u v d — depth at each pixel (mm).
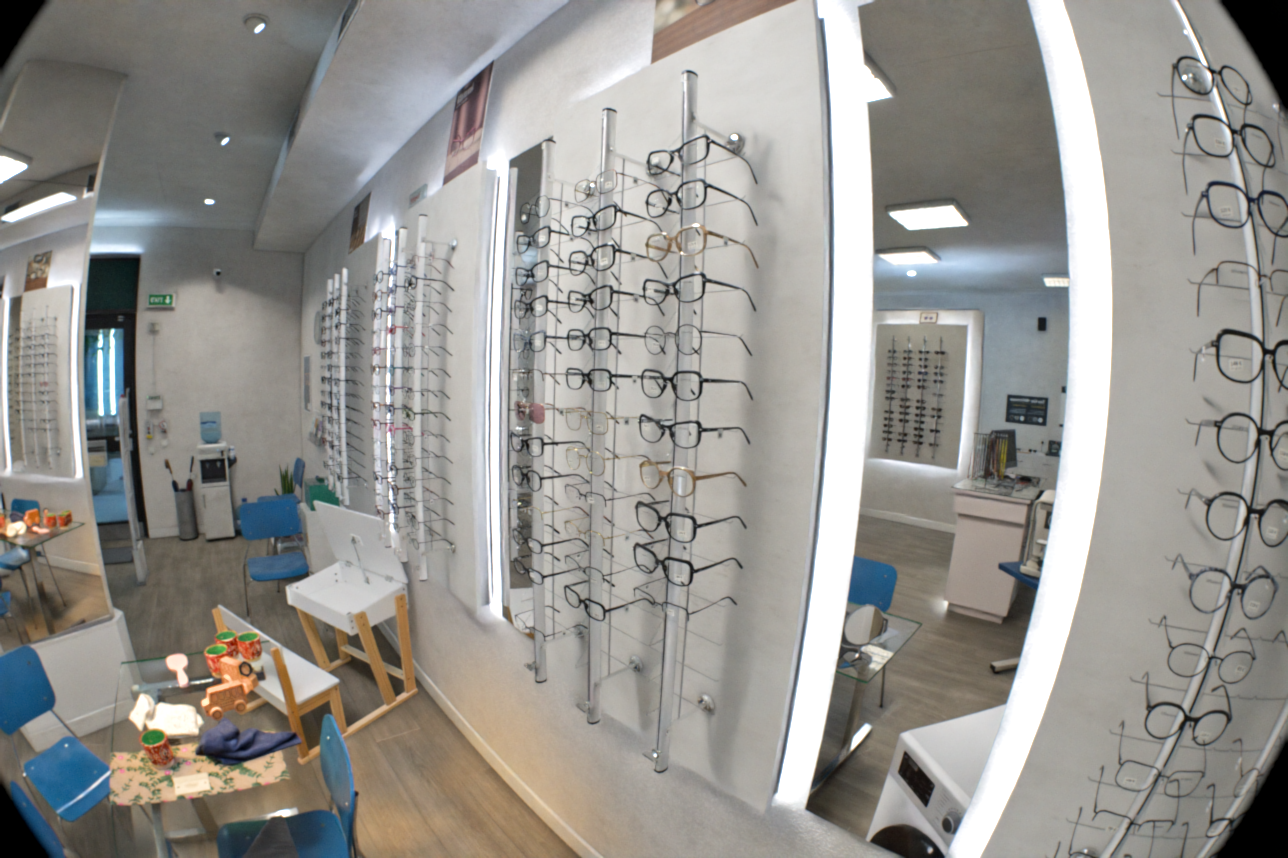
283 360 5028
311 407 4652
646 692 1175
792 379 870
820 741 933
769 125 858
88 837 852
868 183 823
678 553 901
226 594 3339
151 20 1220
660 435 873
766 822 1027
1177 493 446
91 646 1619
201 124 2319
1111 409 513
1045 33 548
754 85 871
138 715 1005
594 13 1332
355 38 1510
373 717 2275
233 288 4562
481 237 1693
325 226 4080
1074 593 609
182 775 885
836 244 881
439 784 1911
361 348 2807
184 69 1703
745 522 954
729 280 953
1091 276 578
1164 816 368
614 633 1249
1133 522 491
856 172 837
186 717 1073
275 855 756
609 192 989
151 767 860
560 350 1350
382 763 1981
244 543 4434
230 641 1455
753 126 883
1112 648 499
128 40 1265
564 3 1436
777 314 883
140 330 3937
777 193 862
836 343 898
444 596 2284
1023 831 550
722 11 914
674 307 1056
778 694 906
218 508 4383
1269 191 221
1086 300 587
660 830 1295
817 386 836
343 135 2344
